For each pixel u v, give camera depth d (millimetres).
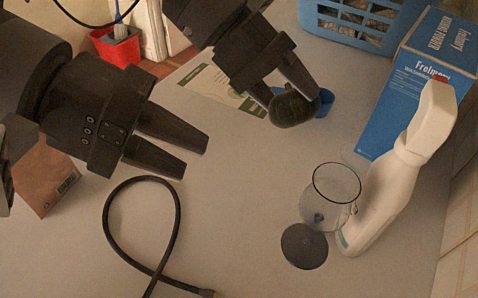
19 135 180
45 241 366
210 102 565
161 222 393
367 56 697
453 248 334
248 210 408
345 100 578
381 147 442
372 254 367
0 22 181
